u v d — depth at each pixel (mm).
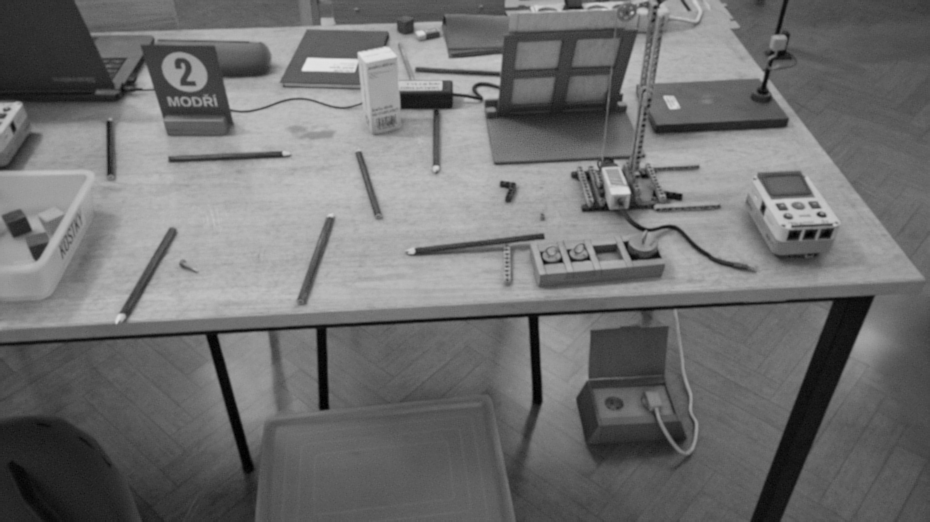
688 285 961
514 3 3438
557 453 1656
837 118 2675
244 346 1900
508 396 1773
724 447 1664
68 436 1273
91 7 1520
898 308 1977
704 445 1668
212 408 1758
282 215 1078
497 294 952
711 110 1247
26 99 1316
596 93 1237
